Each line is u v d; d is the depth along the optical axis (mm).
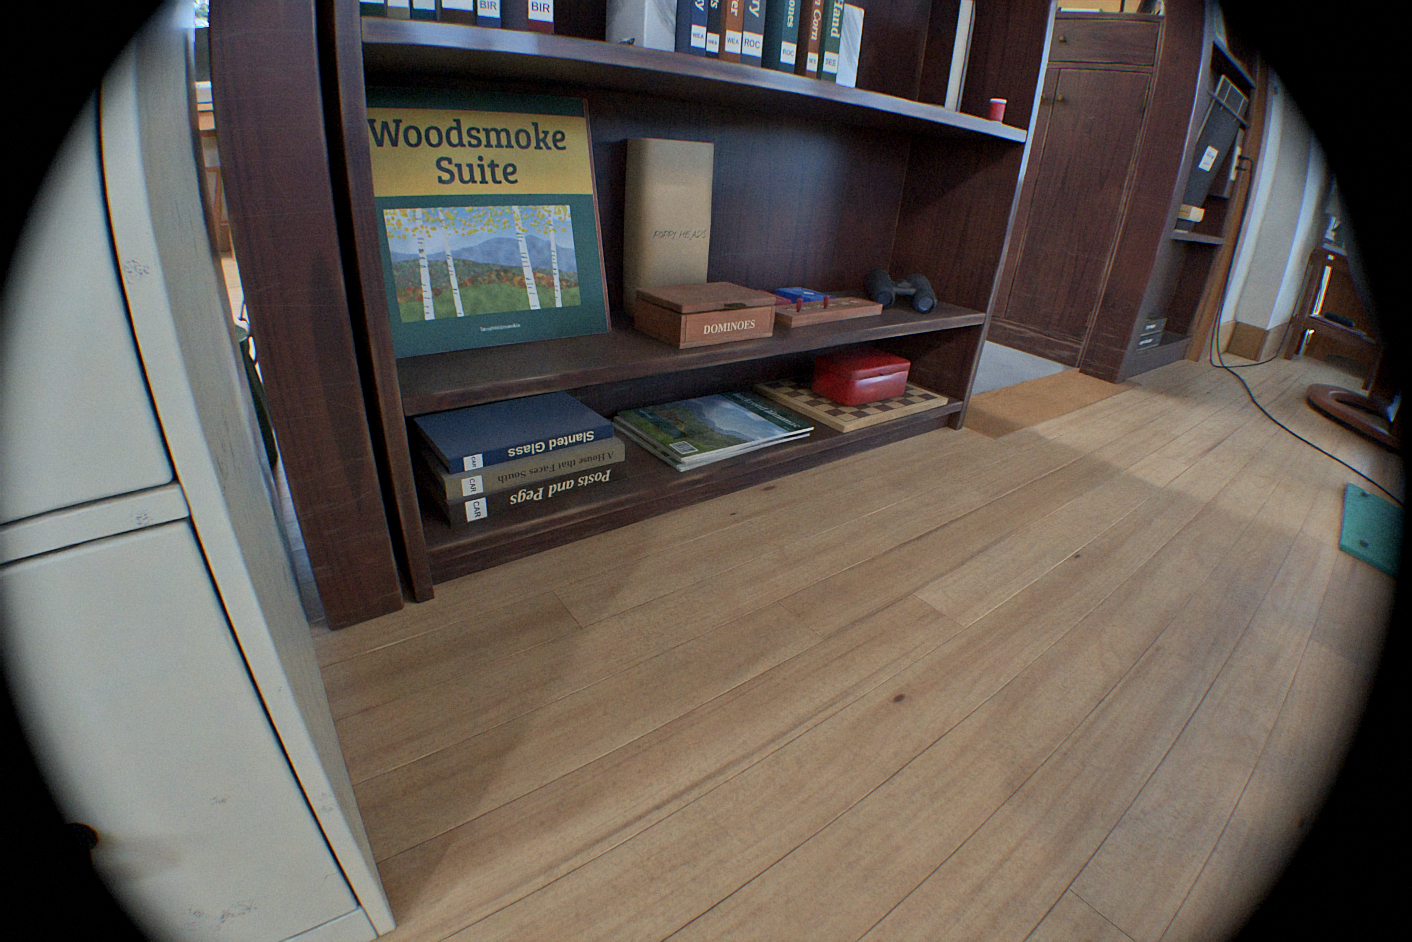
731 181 1034
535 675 641
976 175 1149
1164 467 1232
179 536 230
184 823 277
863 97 800
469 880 446
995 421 1387
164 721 253
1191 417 1549
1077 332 1845
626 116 881
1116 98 1569
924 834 502
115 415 200
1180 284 2089
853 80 859
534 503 812
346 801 391
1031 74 1009
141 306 193
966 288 1229
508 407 892
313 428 573
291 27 427
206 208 529
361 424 599
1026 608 788
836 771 558
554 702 611
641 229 894
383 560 672
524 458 797
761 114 1011
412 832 476
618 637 700
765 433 1023
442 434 796
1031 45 993
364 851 386
